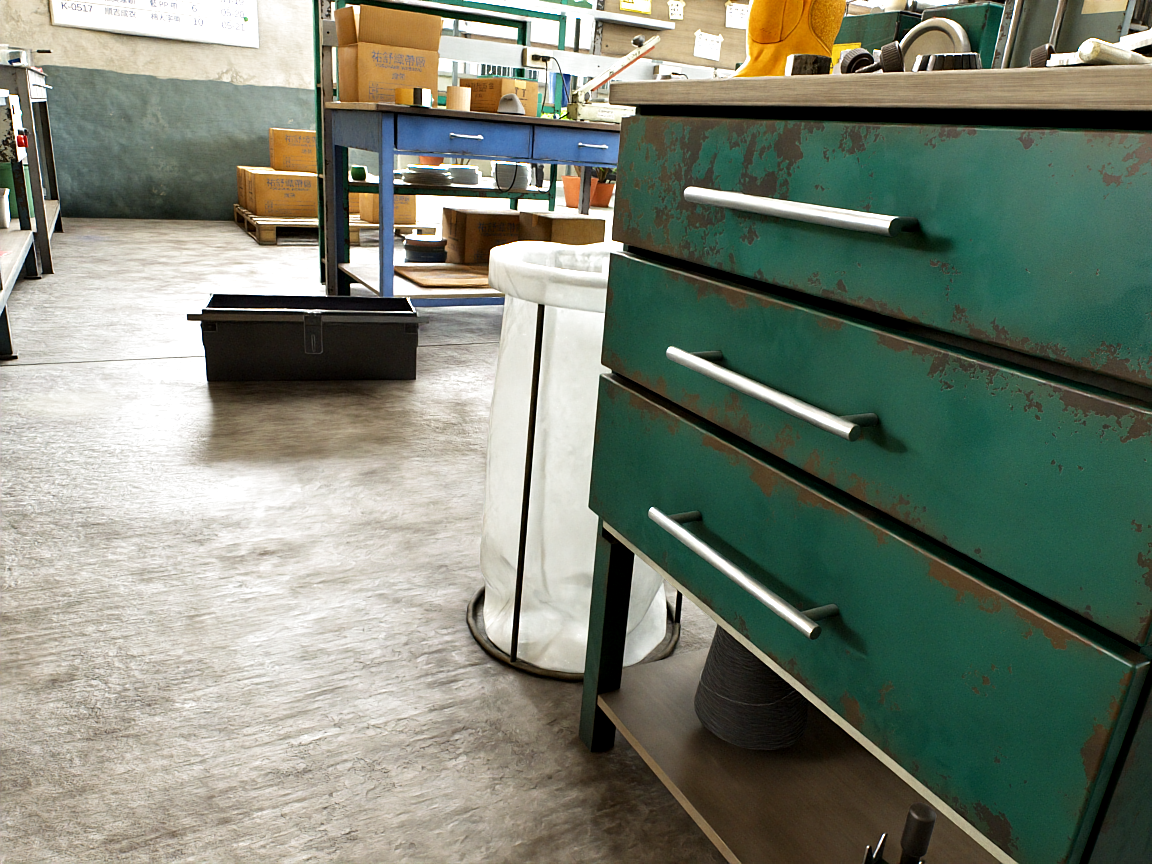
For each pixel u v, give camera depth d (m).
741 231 0.705
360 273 3.309
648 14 3.847
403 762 1.049
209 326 2.395
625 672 1.110
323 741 1.074
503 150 2.955
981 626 0.538
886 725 0.617
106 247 4.537
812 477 1.055
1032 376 0.492
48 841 0.897
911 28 1.519
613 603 1.023
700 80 0.721
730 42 4.092
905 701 0.599
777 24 0.779
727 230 0.721
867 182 0.584
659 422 0.842
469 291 3.120
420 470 1.939
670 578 0.885
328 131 3.376
